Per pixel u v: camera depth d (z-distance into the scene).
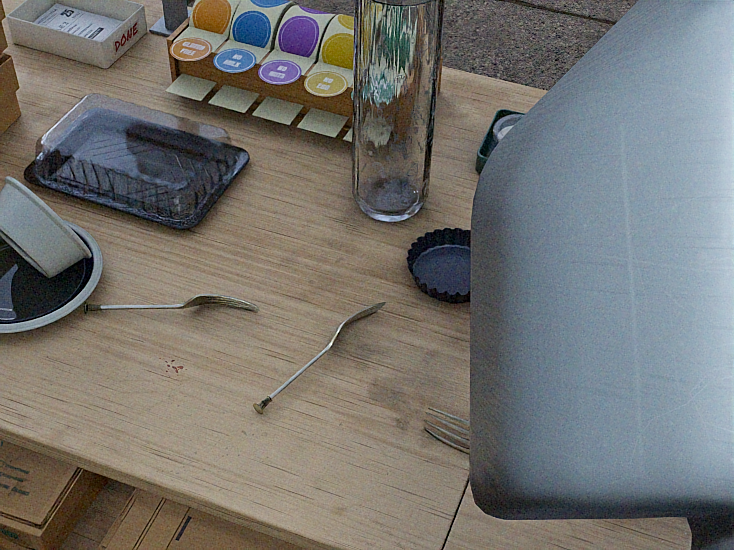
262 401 0.961
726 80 0.088
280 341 1.025
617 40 0.124
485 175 0.145
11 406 0.962
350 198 1.178
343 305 1.061
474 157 1.235
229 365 1.003
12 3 1.449
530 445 0.115
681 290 0.092
